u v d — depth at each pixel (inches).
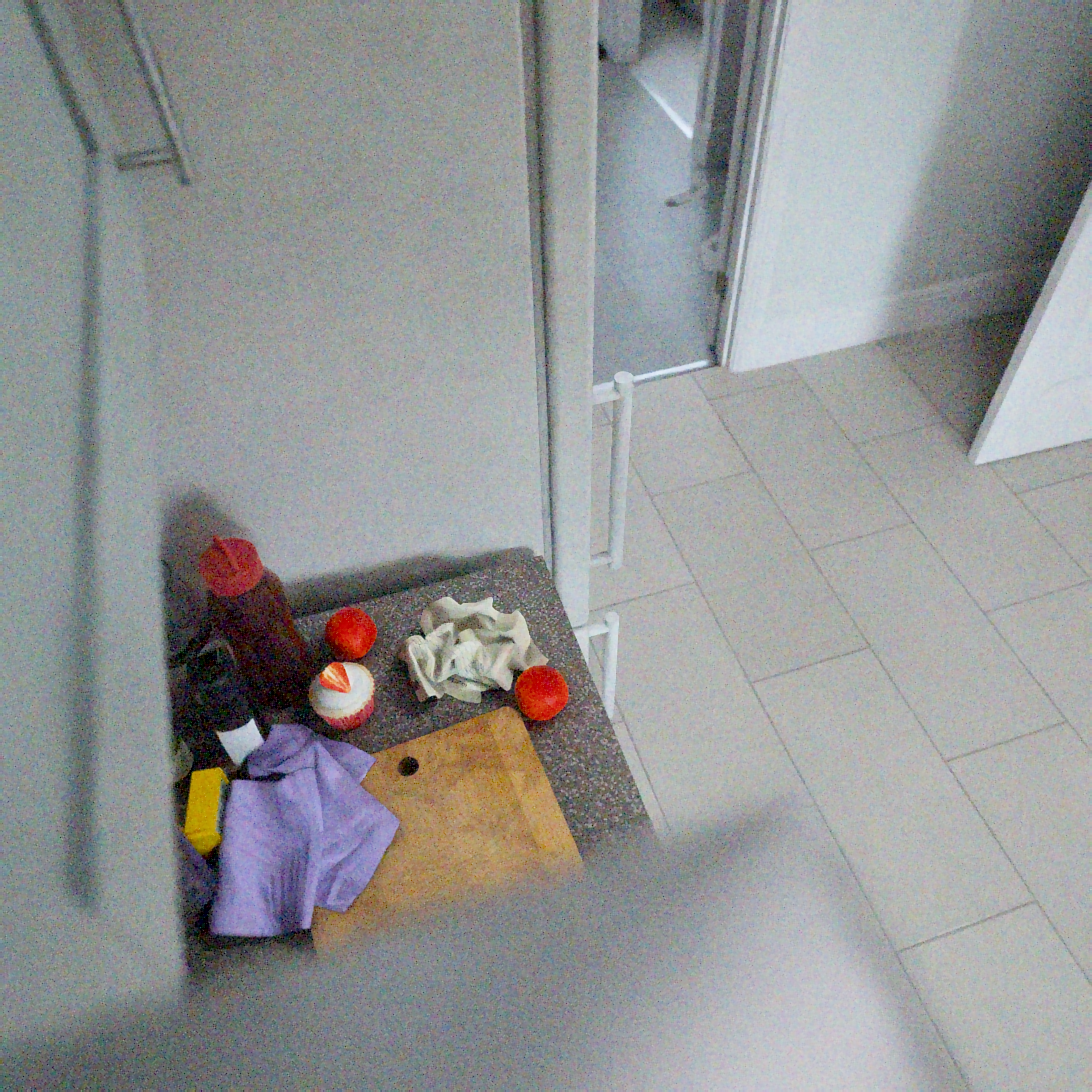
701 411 103.41
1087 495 93.81
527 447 40.09
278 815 34.39
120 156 22.39
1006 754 75.49
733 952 3.92
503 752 36.56
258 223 29.09
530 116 29.76
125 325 18.73
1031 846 70.50
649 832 35.02
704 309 115.73
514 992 3.83
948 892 68.40
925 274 106.13
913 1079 4.00
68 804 10.53
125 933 10.40
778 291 101.08
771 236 94.47
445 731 37.22
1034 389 89.57
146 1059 3.99
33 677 10.47
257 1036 3.96
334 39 25.89
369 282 31.83
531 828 34.50
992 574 87.54
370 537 41.20
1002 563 88.38
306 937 32.81
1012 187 100.48
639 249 124.83
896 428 100.88
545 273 34.12
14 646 10.17
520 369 36.76
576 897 4.52
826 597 86.25
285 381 33.75
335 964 4.42
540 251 33.59
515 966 4.03
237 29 24.97
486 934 4.37
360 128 27.91
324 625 41.64
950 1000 63.65
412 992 4.02
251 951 32.55
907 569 88.17
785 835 4.69
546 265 33.79
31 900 8.35
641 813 35.52
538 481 41.93
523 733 37.08
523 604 42.14
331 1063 3.64
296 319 32.01
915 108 89.21
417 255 31.64
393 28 26.15
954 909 67.60
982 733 76.77
